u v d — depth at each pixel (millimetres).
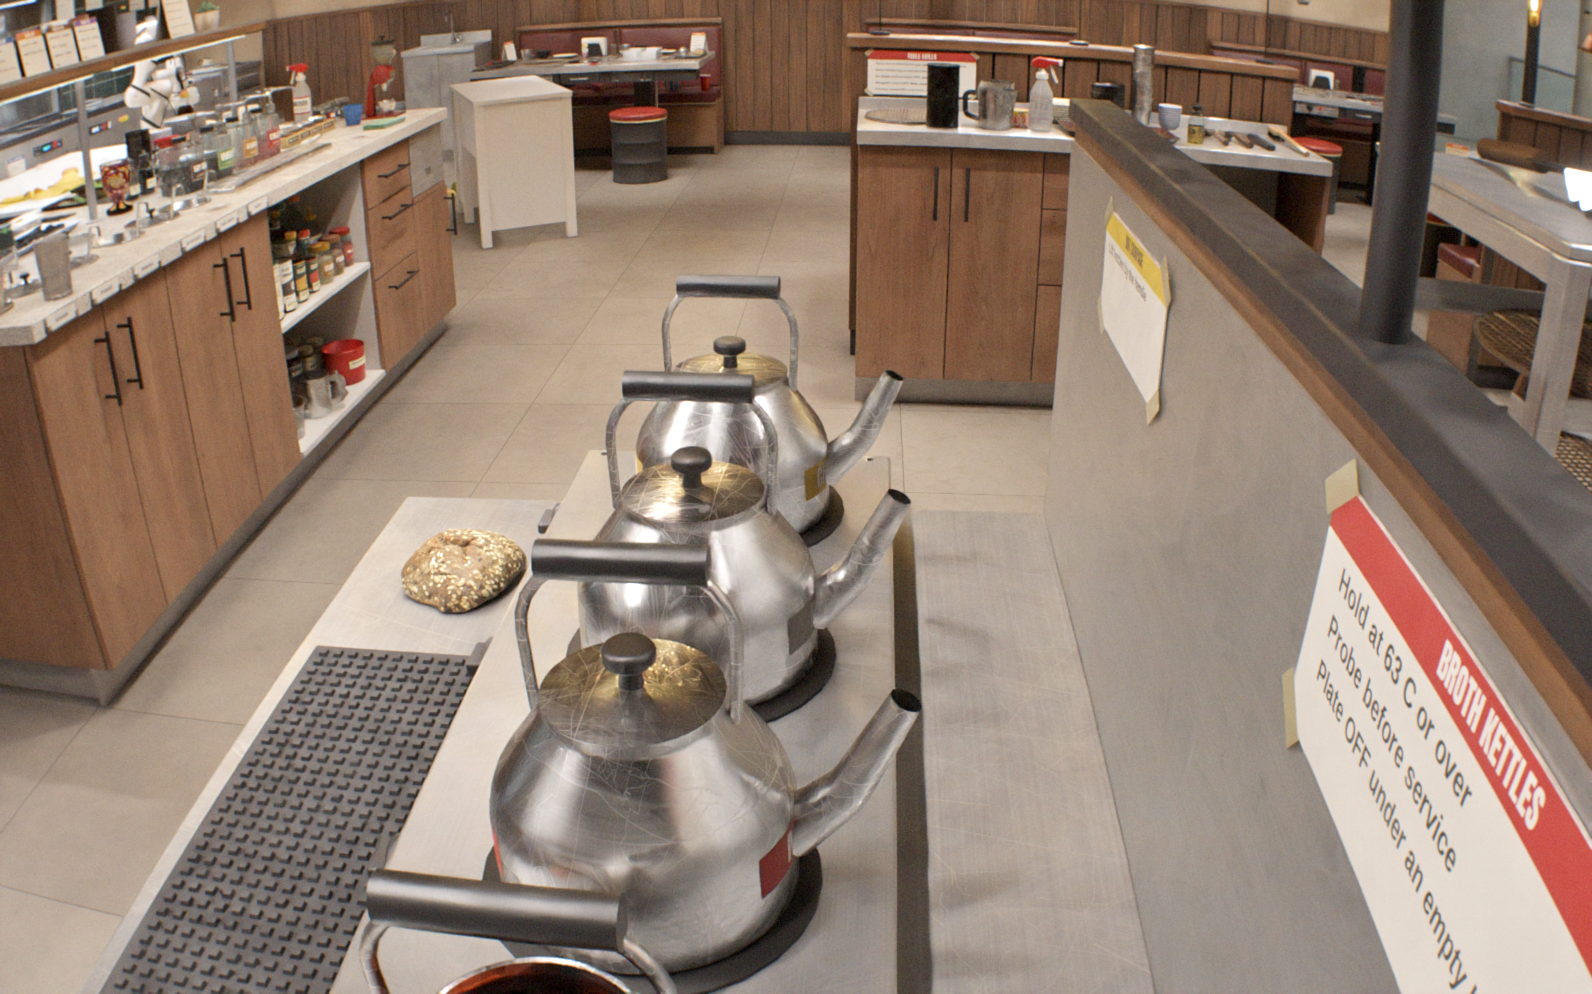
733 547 779
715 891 574
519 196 5788
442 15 8075
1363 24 7638
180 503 2602
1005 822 798
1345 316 439
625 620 776
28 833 1949
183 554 2620
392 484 3374
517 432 3705
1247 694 536
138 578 2414
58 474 2090
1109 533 880
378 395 3998
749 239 5862
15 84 2186
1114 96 3641
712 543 774
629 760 566
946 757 864
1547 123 3662
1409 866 339
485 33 8107
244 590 2823
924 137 3448
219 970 643
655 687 601
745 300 4928
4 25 5821
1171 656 684
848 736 783
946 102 3421
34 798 2045
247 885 712
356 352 3745
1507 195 798
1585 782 244
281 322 3176
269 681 2473
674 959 583
